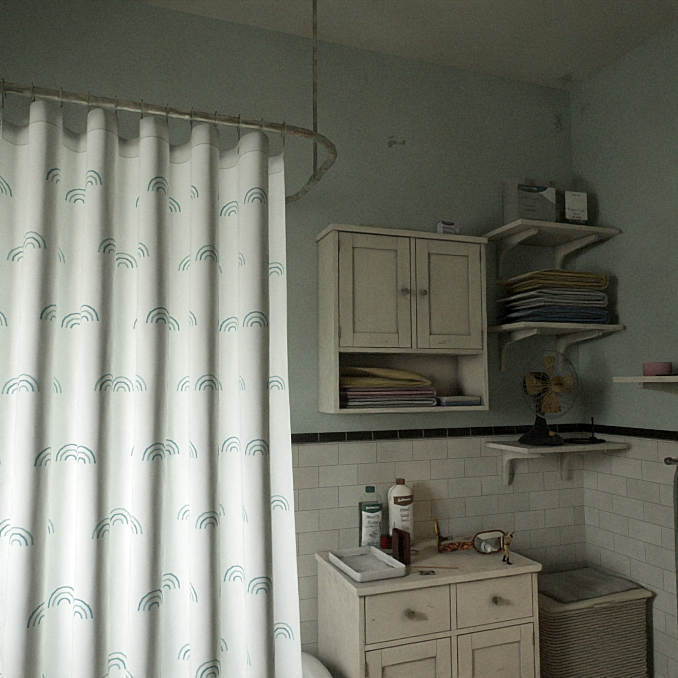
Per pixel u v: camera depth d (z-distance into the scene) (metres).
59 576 1.192
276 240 1.467
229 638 1.287
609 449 2.432
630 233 2.350
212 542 1.203
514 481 2.445
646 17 2.154
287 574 1.359
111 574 1.223
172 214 1.392
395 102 2.374
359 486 2.208
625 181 2.379
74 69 1.962
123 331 1.328
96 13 1.999
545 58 2.419
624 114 2.390
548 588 2.198
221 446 1.361
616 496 2.393
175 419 1.334
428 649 1.795
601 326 2.303
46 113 1.195
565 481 2.534
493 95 2.542
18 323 1.247
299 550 2.113
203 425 1.239
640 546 2.278
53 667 1.158
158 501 1.185
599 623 2.109
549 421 2.527
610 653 2.115
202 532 1.200
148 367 1.220
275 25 2.184
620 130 2.408
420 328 2.130
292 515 1.358
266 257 1.342
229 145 2.126
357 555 2.037
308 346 2.177
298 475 2.131
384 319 2.091
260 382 1.302
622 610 2.146
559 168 2.639
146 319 1.234
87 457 1.148
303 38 2.254
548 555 2.478
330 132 2.266
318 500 2.150
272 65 2.203
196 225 1.294
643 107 2.302
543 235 2.384
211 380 1.264
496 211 2.507
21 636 1.050
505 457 2.402
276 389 1.430
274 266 1.464
